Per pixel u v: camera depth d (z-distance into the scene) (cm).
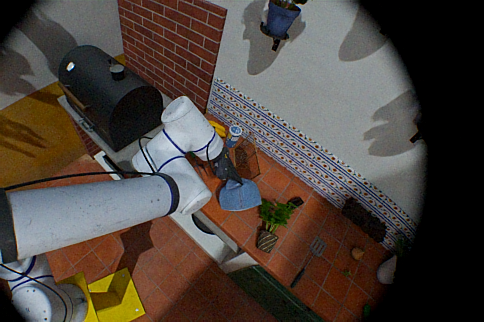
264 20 81.8
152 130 139.8
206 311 148.7
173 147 55.8
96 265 156.6
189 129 54.3
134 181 39.7
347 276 91.1
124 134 120.1
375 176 86.9
